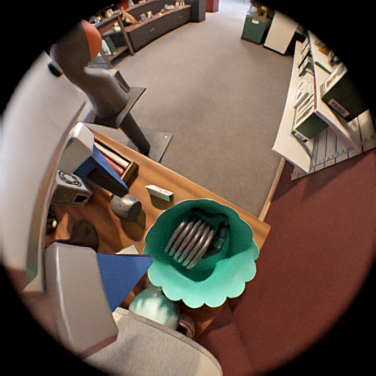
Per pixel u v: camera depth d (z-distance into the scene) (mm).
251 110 1212
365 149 253
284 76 1325
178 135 1196
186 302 169
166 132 1211
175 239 203
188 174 1120
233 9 2231
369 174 229
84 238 291
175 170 1133
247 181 1078
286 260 498
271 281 505
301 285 338
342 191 346
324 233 365
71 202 279
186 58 1459
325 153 515
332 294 204
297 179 730
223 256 287
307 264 371
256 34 1345
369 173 229
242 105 1229
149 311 162
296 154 638
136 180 336
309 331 186
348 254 224
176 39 1639
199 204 248
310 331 183
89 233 301
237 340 374
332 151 457
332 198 391
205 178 1104
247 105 1227
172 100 1289
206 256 260
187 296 185
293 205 663
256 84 1292
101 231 316
